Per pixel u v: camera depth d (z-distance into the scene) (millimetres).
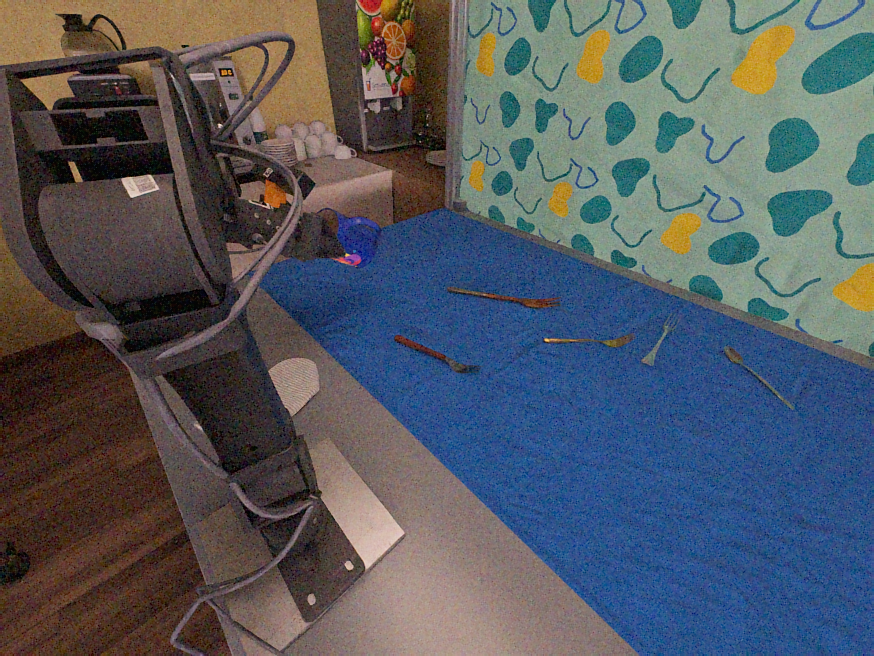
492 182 1177
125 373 1714
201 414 276
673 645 358
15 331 1681
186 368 241
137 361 210
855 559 419
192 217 181
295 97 1987
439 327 763
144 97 218
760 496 478
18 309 1652
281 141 1829
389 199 1880
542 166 1025
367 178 1735
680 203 818
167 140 187
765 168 691
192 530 443
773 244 730
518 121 1019
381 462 516
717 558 420
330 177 1700
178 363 224
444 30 2100
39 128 181
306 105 2043
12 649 930
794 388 630
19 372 1717
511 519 454
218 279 206
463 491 483
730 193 746
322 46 1956
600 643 360
